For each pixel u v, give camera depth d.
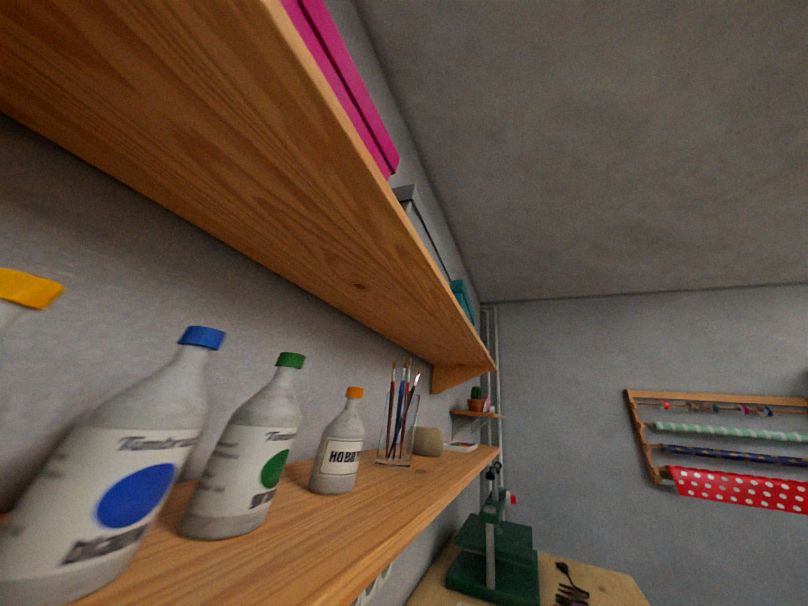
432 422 1.015
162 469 0.142
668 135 0.992
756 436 1.413
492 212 1.440
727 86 0.839
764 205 1.247
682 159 1.074
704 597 1.247
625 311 2.093
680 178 1.154
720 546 1.313
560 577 0.868
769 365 1.628
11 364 0.192
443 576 0.816
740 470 1.430
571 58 0.808
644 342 1.927
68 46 0.153
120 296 0.248
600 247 1.640
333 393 0.510
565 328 2.177
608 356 1.955
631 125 0.971
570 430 1.781
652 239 1.532
